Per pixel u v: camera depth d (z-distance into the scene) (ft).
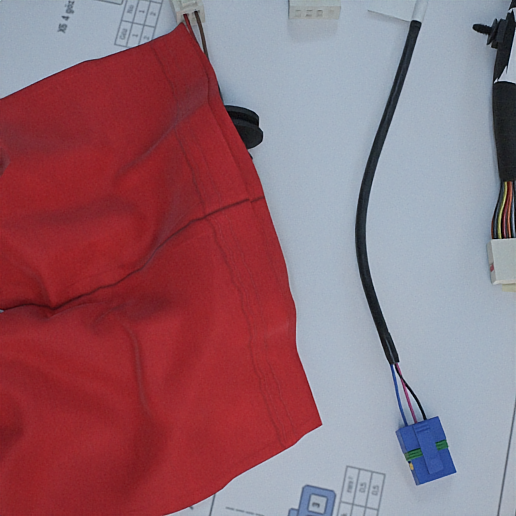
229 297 1.798
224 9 2.085
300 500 1.860
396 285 1.958
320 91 2.048
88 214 1.929
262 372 1.872
